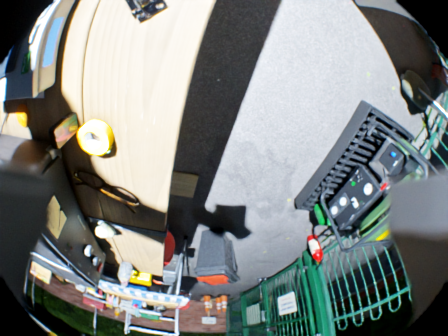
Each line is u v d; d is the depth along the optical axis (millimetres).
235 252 2119
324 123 1036
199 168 1245
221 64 815
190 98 929
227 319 4145
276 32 699
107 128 227
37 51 94
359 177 941
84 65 170
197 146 1131
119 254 524
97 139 245
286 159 1214
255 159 1209
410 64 668
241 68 831
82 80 185
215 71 839
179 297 1293
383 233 842
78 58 160
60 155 243
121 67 181
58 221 239
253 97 936
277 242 1992
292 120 1027
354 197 964
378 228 722
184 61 185
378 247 2661
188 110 974
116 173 291
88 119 222
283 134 1089
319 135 1093
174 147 263
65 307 2940
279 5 594
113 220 385
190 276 2775
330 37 686
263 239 1922
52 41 111
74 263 290
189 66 189
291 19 644
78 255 314
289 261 2453
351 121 990
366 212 1051
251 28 690
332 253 2428
